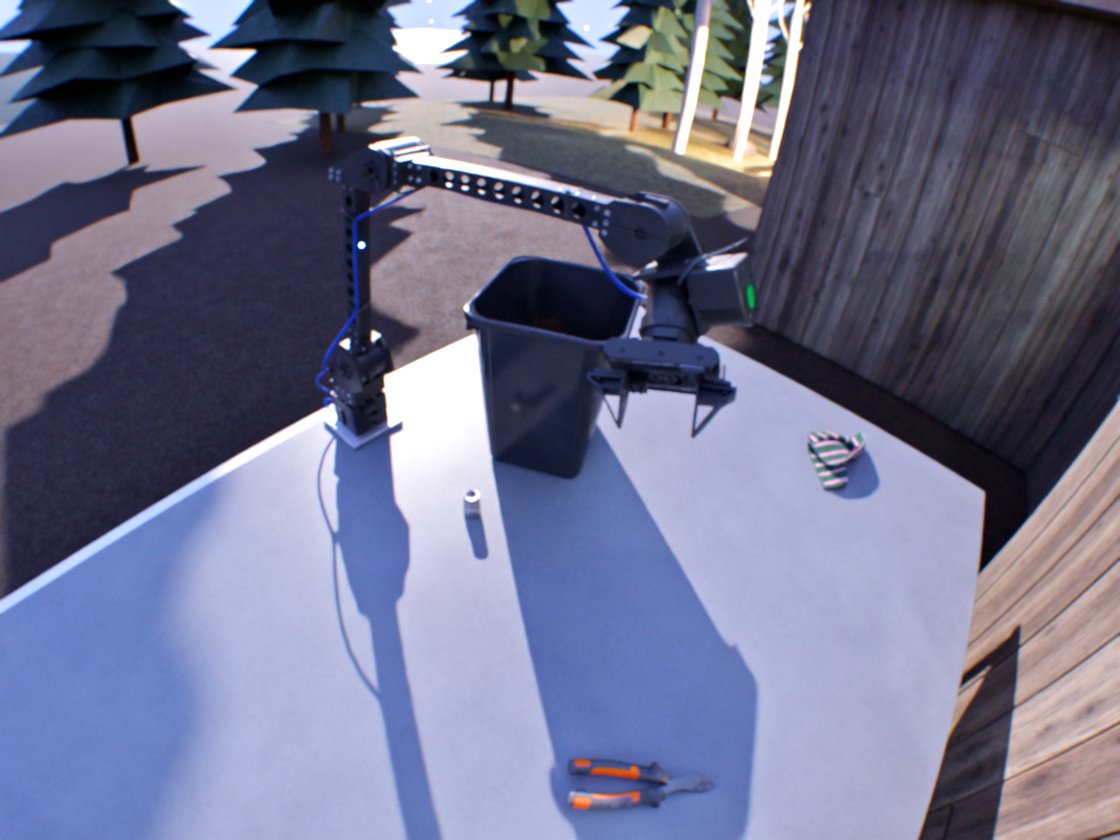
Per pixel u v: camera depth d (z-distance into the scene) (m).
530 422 0.901
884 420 2.787
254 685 0.597
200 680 0.580
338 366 0.907
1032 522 1.203
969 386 2.636
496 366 0.830
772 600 0.826
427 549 0.829
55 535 1.471
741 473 1.060
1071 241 1.883
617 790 0.573
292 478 0.898
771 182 2.882
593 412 0.870
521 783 0.568
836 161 2.562
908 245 2.530
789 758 0.614
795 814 0.550
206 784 0.476
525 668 0.696
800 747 0.627
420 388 1.148
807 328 3.214
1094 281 1.879
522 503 0.932
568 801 0.538
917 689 0.698
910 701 0.681
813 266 2.985
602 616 0.776
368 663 0.662
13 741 0.421
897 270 2.644
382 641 0.693
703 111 21.705
